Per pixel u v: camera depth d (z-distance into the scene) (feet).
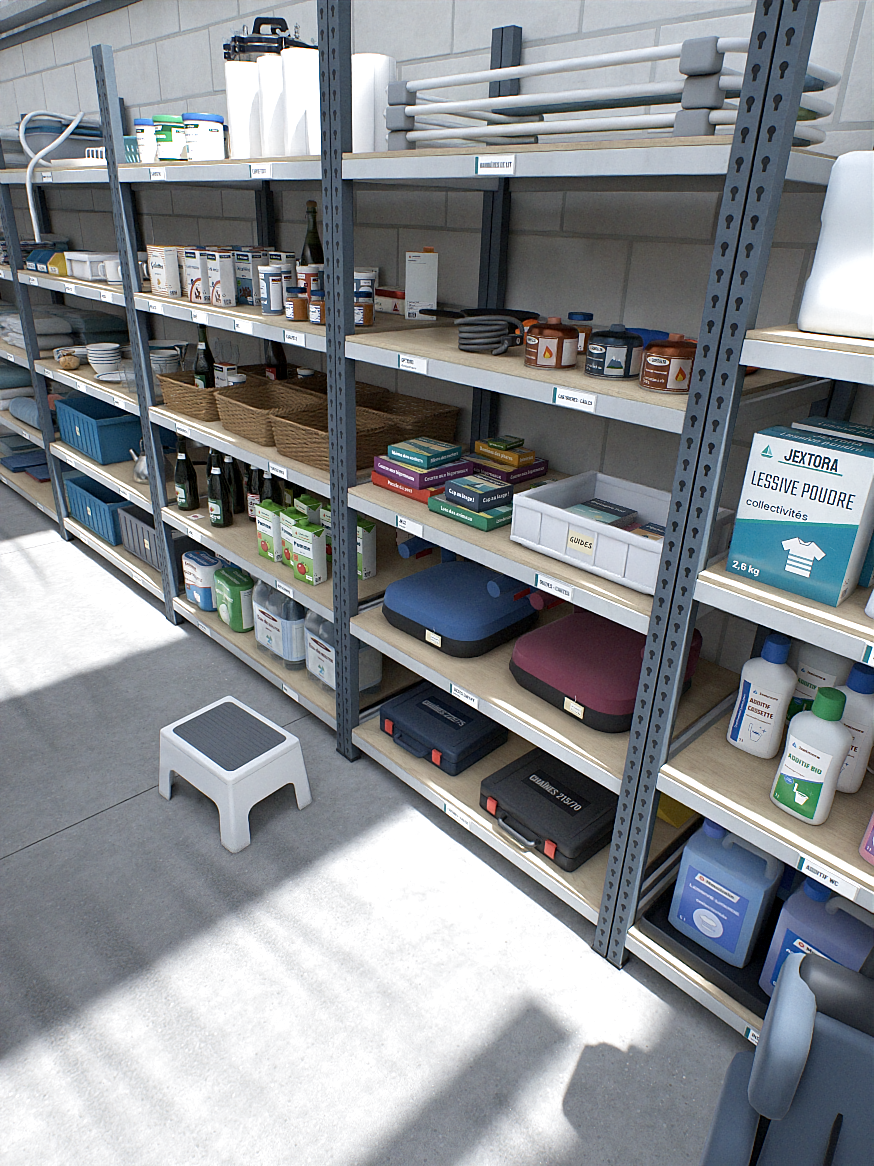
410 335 6.404
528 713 6.037
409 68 7.577
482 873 6.787
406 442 6.772
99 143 10.403
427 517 6.219
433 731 7.483
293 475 7.396
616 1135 4.869
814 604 4.183
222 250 8.074
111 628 10.510
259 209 9.676
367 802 7.560
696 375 4.172
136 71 11.226
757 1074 3.546
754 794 4.915
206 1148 4.722
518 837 6.431
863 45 4.894
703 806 4.944
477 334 5.560
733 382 4.036
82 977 5.741
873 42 4.852
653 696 4.991
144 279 10.323
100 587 11.630
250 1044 5.322
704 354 4.106
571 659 6.120
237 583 9.460
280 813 7.380
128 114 11.730
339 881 6.651
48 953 5.915
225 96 9.848
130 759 8.028
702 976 5.445
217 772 6.762
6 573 11.960
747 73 3.585
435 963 5.950
